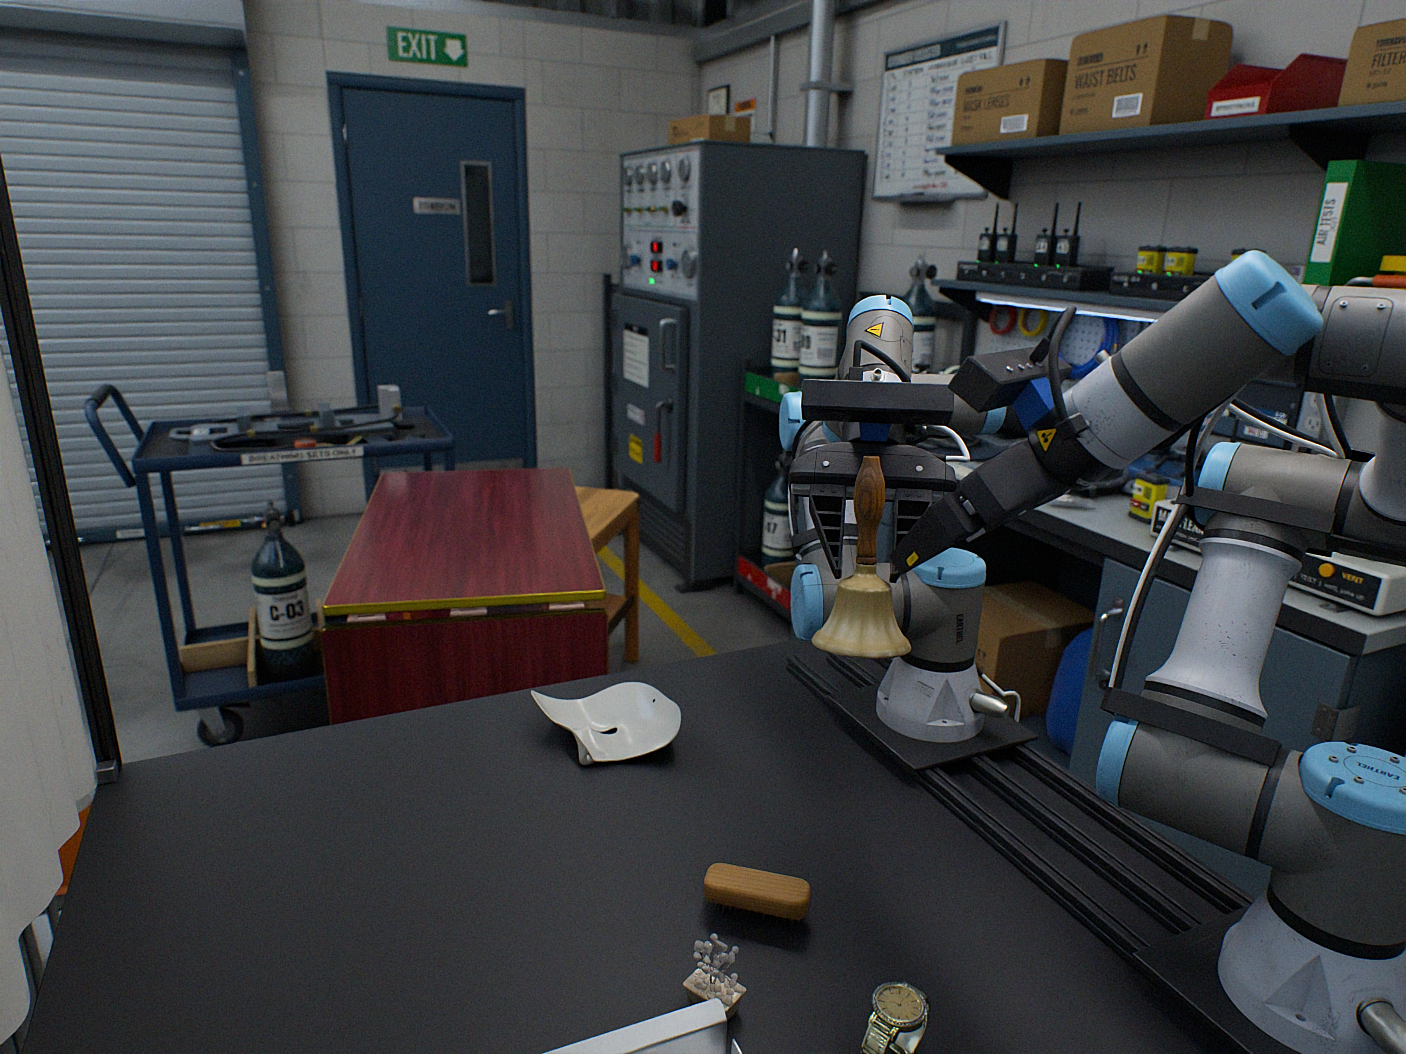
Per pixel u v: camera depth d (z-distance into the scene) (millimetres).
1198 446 723
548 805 972
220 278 4174
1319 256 1841
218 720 2610
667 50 4746
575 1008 722
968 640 1050
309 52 4102
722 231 3442
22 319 855
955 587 1021
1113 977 766
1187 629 750
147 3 3628
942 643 1044
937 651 1048
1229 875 1669
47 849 820
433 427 2890
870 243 3655
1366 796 624
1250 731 706
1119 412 568
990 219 3037
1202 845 1714
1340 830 636
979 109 2640
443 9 4283
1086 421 581
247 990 731
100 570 3934
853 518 1081
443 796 983
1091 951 793
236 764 1030
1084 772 1962
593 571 1752
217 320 4219
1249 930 710
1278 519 722
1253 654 722
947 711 1066
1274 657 1546
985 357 605
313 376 4502
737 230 3465
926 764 1017
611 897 842
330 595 1610
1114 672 759
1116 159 2567
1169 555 1734
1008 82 2533
